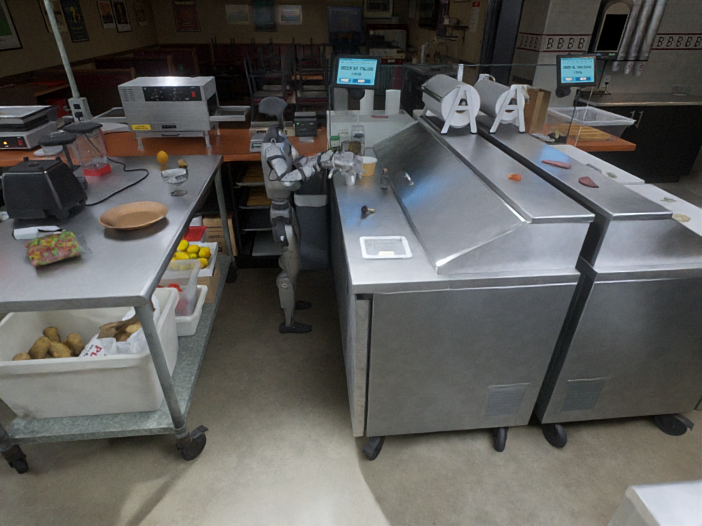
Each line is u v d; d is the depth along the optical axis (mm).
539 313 1465
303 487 1709
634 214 1319
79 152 2012
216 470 1771
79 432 1656
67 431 1660
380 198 1943
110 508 1634
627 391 1734
